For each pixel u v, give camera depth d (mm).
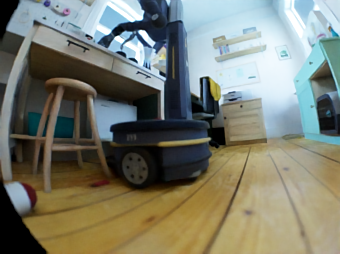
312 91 842
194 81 2616
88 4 897
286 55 1826
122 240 140
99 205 244
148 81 997
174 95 611
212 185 428
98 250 98
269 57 1979
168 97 615
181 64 649
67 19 716
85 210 201
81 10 850
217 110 1779
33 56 324
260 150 1009
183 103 607
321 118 752
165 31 837
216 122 2274
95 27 1095
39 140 310
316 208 154
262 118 1500
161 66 1967
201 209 271
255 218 199
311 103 892
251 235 152
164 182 484
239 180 441
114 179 478
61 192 242
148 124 418
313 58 689
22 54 218
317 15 705
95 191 324
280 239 120
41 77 514
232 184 413
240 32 2296
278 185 325
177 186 439
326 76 774
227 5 2175
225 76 2311
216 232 178
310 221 129
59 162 593
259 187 346
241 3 2096
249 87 2090
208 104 1528
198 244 149
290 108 1727
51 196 195
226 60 2357
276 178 382
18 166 257
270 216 192
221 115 2251
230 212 242
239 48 2265
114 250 110
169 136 440
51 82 333
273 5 1972
